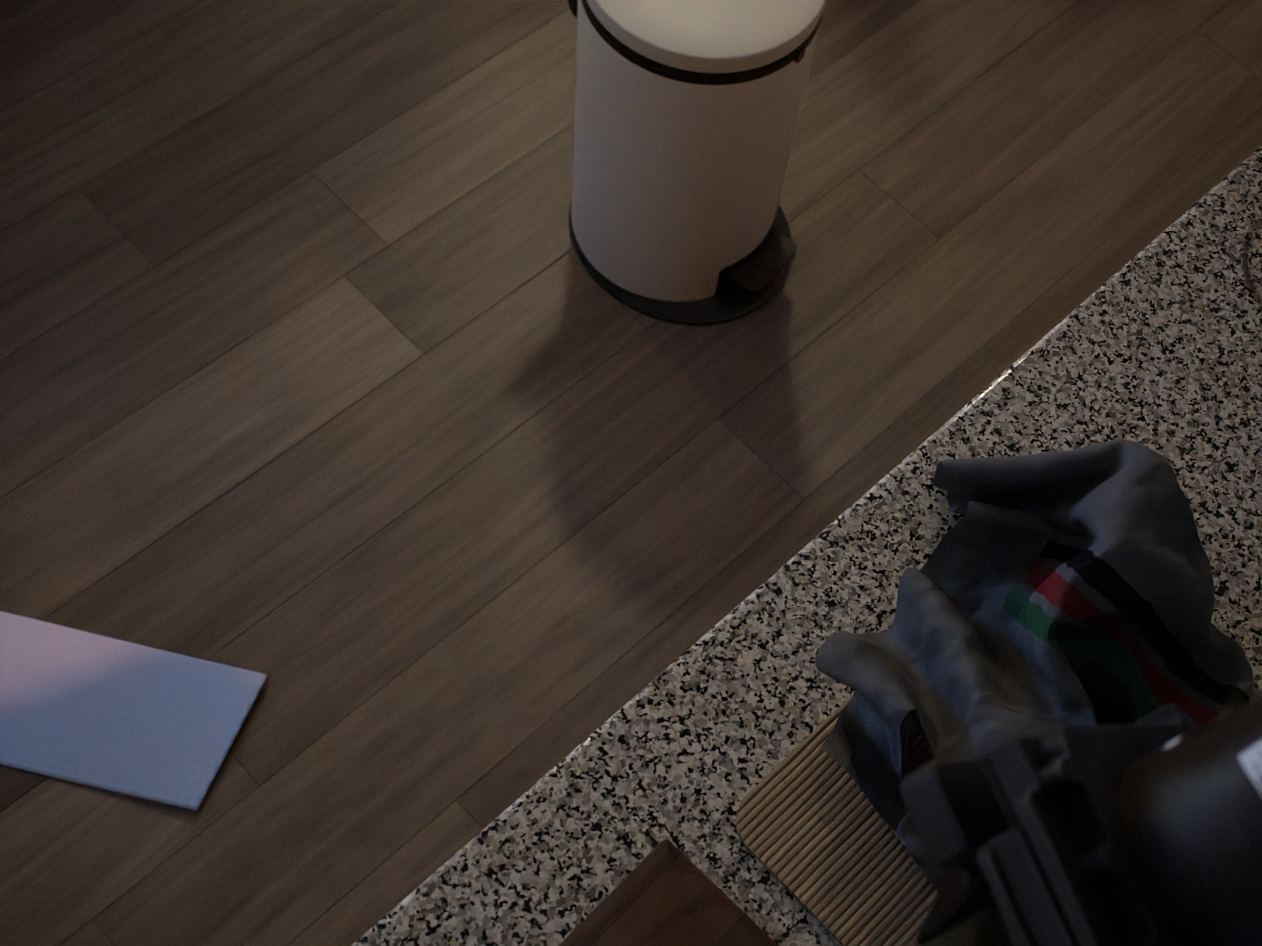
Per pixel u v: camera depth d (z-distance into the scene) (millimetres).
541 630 1605
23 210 1747
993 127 1989
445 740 1540
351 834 1488
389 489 1654
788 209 1890
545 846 587
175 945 1424
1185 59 2083
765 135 1555
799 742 619
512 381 1733
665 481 1702
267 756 1511
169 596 1570
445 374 1725
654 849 582
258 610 1575
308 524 1624
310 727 1529
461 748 1539
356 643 1573
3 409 1637
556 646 1599
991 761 305
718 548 1674
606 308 1792
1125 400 713
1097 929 282
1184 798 295
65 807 1466
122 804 1473
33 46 1847
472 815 1511
